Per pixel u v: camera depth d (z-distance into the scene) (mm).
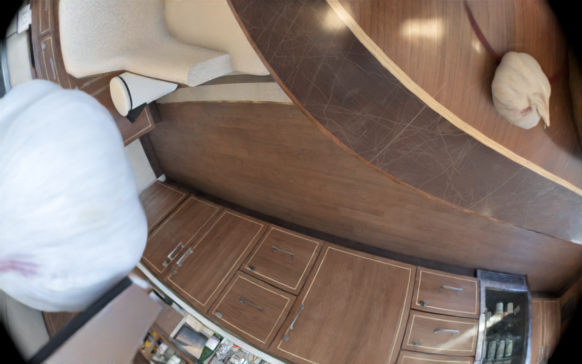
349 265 1182
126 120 1261
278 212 1583
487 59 85
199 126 1431
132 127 1325
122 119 1228
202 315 1005
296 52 155
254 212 1698
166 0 422
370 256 1209
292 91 179
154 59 399
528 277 740
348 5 114
